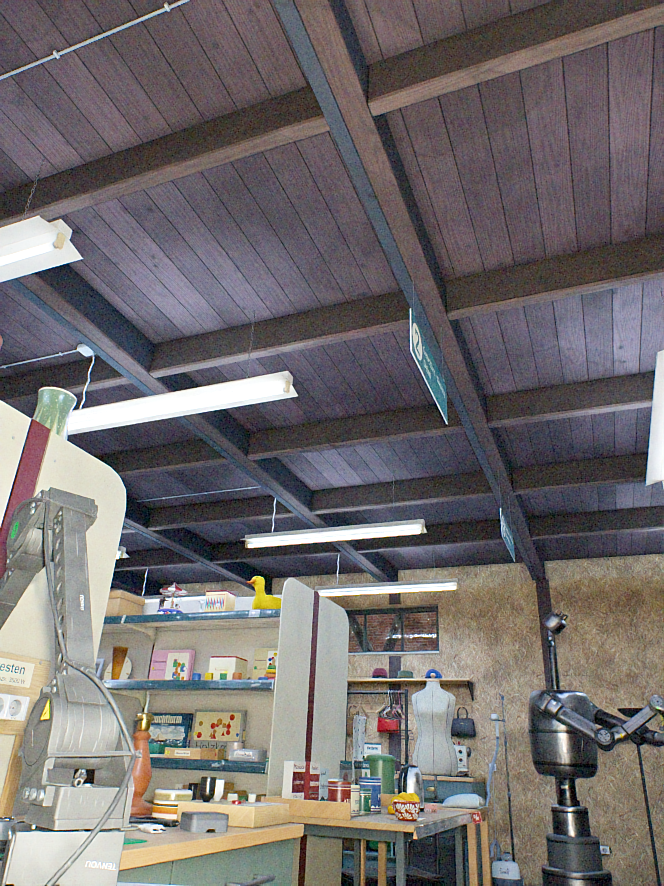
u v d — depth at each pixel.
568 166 2.535
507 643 7.027
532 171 2.563
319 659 3.527
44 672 1.782
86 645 0.764
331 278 3.177
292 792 2.718
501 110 2.332
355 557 6.705
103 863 0.593
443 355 3.363
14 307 3.489
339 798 2.634
